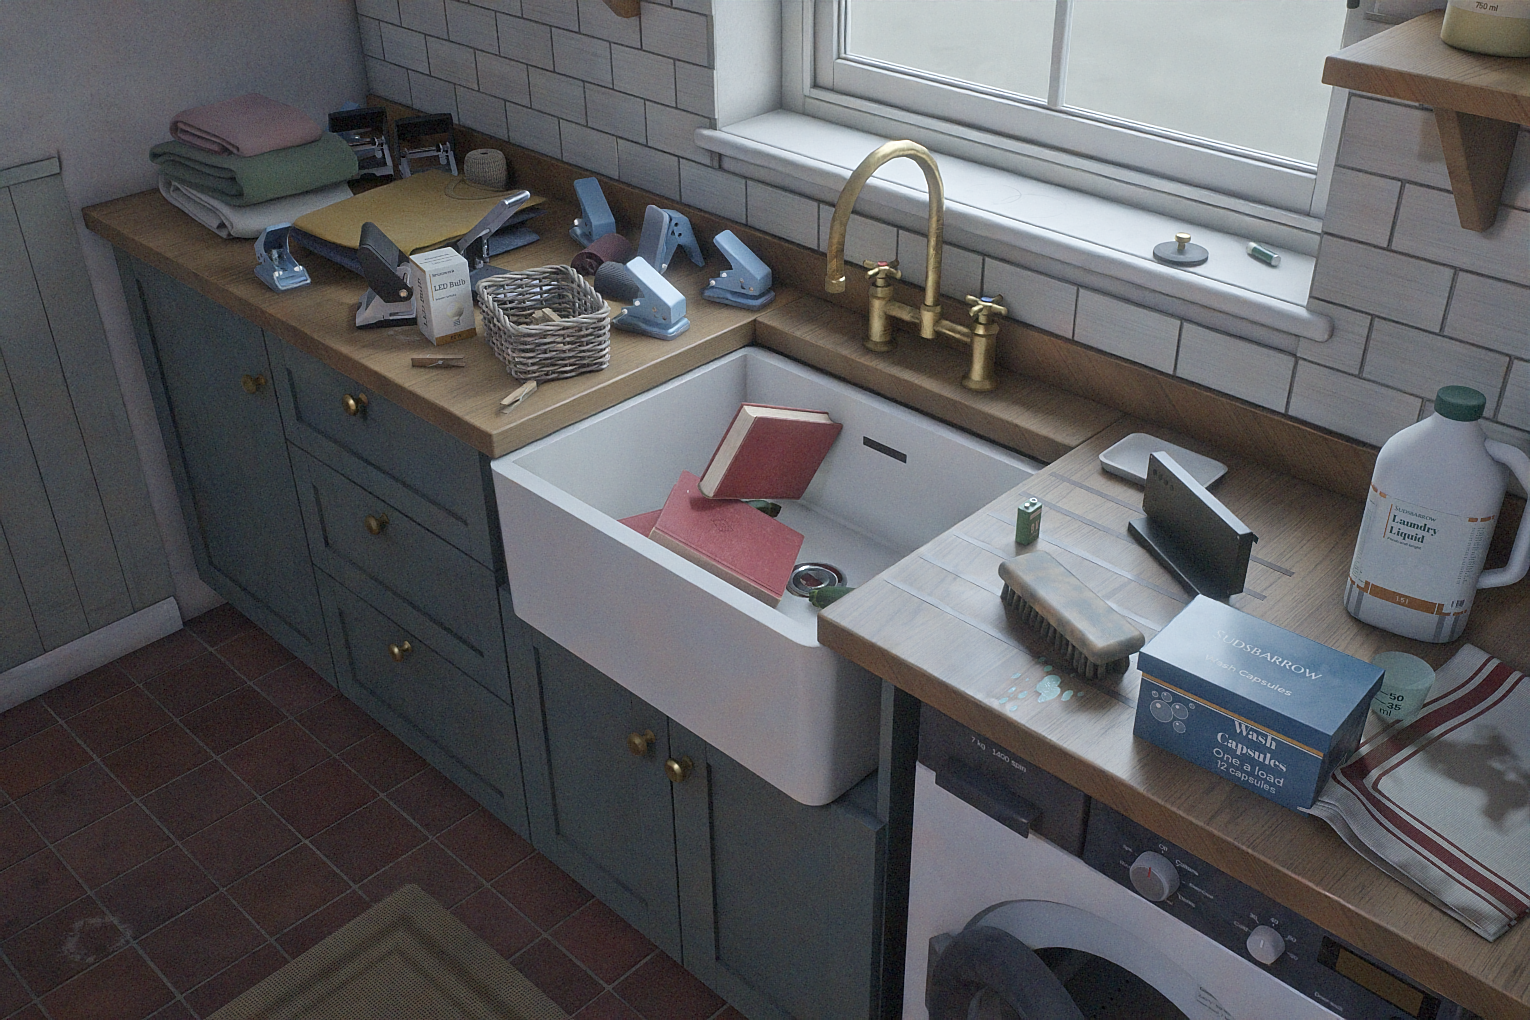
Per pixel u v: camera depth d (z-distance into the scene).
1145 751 1.374
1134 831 1.435
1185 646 1.345
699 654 1.740
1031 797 1.522
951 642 1.518
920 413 2.229
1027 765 1.507
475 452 2.006
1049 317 1.970
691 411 2.150
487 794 2.435
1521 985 1.141
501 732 2.301
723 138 2.260
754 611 1.639
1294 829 1.286
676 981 2.285
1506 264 1.524
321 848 2.535
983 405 1.956
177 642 3.037
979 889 1.652
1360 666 1.318
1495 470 1.410
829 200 2.188
